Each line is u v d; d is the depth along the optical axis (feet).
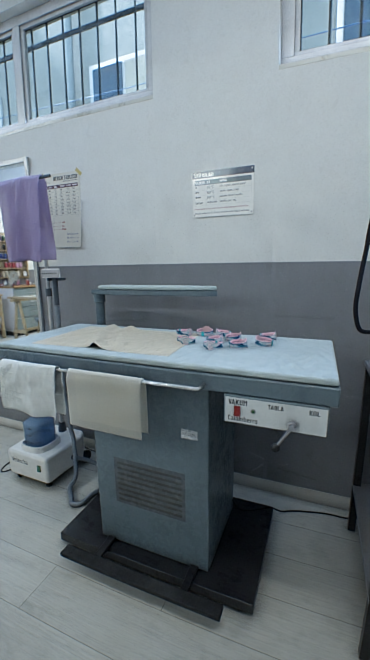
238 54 4.437
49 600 3.680
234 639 3.262
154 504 3.932
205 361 3.138
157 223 5.397
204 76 4.667
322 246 4.505
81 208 5.919
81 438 6.287
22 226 5.269
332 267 4.507
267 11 4.197
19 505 5.235
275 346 3.693
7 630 3.342
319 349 3.532
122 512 4.174
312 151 4.326
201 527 3.727
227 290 5.153
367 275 4.357
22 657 3.093
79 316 6.412
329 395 2.611
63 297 6.480
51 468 5.598
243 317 5.136
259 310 5.017
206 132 4.812
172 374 3.142
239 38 4.392
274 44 4.245
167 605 3.627
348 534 4.573
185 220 5.201
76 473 5.741
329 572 3.992
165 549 4.011
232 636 3.291
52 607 3.599
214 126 4.751
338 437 4.914
